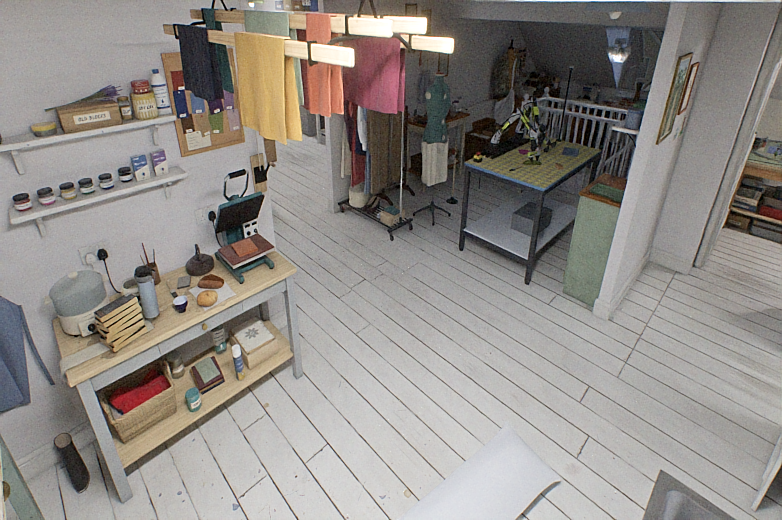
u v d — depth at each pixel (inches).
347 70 56.94
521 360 125.14
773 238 187.90
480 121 278.91
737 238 190.19
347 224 200.08
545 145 183.86
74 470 91.63
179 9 90.05
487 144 260.84
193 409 98.18
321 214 209.23
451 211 212.95
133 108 86.09
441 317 141.89
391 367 122.50
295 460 97.70
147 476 94.25
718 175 148.92
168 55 90.36
